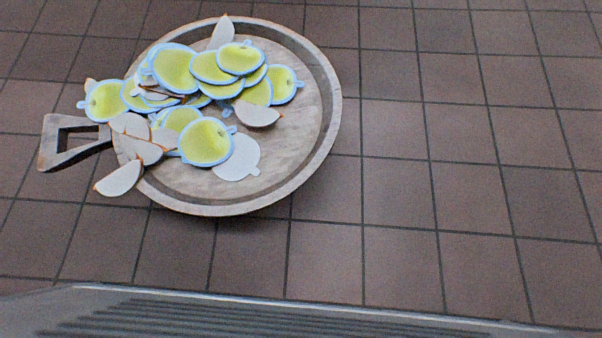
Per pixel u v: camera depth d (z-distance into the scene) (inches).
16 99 26.19
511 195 21.91
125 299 11.43
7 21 29.59
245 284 20.14
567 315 19.02
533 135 23.64
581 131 23.66
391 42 27.48
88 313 9.26
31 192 22.98
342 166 23.10
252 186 16.90
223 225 21.66
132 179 16.10
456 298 19.49
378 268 20.29
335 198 22.19
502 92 25.18
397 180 22.57
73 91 26.37
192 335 7.79
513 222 21.19
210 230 21.55
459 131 23.94
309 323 10.06
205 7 29.74
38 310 9.28
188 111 17.78
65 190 22.97
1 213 22.43
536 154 23.05
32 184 23.22
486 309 19.22
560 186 22.08
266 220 21.72
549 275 19.89
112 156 23.93
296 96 19.03
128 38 28.49
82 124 18.10
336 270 20.32
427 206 21.77
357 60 26.81
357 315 11.87
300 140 17.89
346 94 25.51
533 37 27.21
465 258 20.38
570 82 25.34
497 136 23.69
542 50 26.65
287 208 22.00
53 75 27.07
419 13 28.70
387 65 26.53
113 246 21.30
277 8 29.43
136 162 16.30
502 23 27.93
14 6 30.33
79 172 23.49
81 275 20.64
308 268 20.42
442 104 24.91
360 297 19.66
